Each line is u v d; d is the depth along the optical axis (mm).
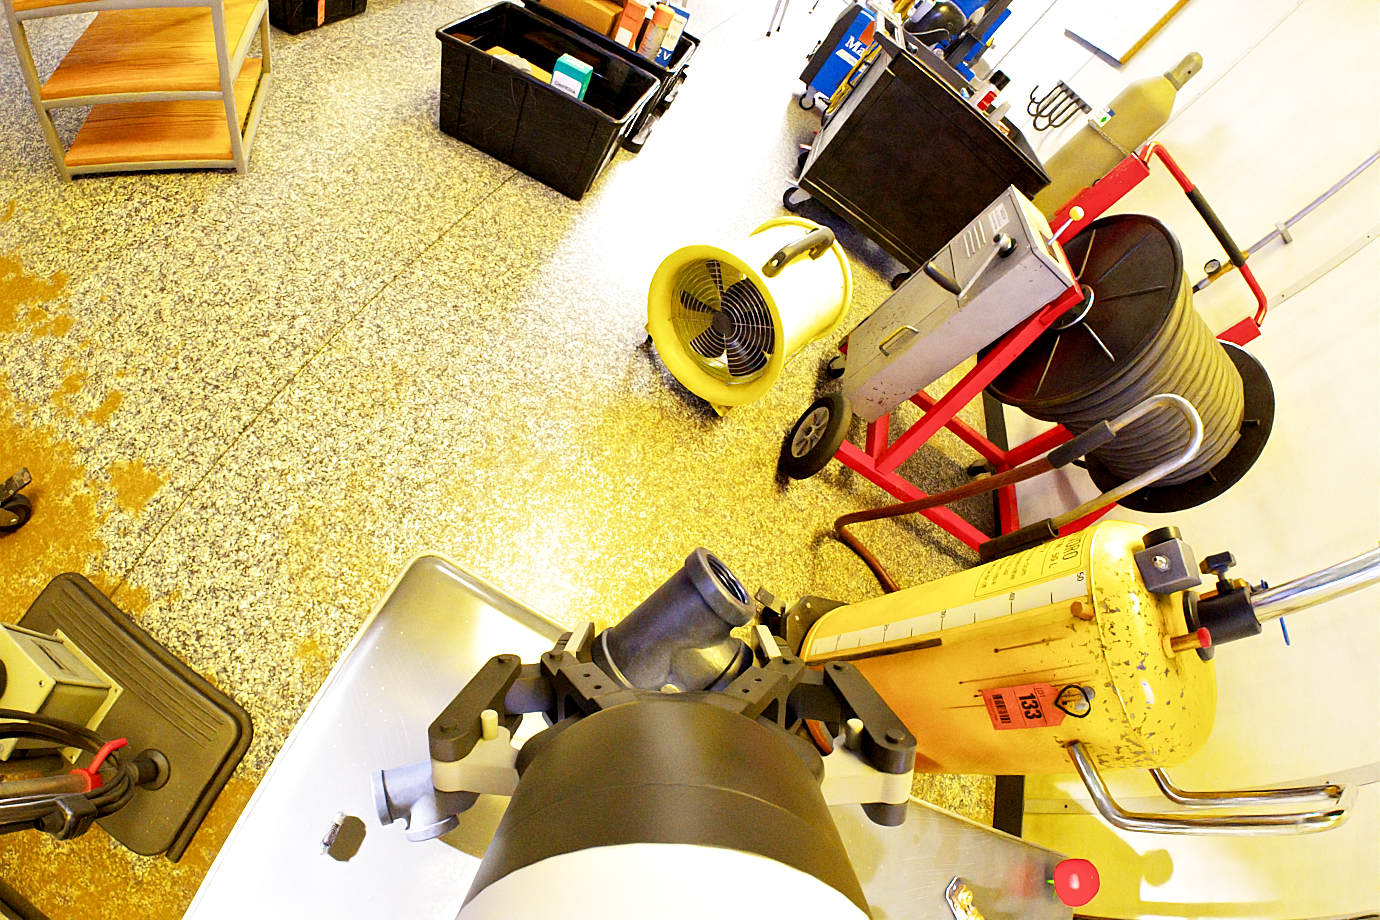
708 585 194
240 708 620
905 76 1466
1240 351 920
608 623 964
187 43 844
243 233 986
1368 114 701
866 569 1310
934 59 1787
